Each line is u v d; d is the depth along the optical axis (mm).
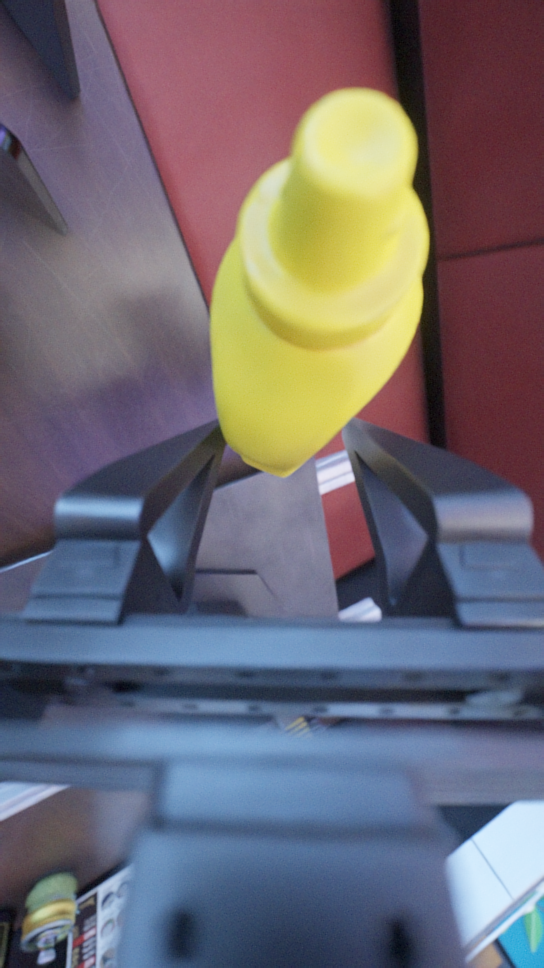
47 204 191
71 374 302
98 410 321
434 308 725
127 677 65
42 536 345
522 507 71
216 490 358
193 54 453
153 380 329
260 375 93
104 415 325
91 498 76
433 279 695
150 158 267
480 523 71
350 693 76
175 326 319
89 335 296
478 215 506
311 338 77
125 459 97
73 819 525
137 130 257
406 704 74
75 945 548
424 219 652
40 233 259
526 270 483
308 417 98
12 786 438
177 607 102
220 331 95
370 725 696
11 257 258
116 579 70
